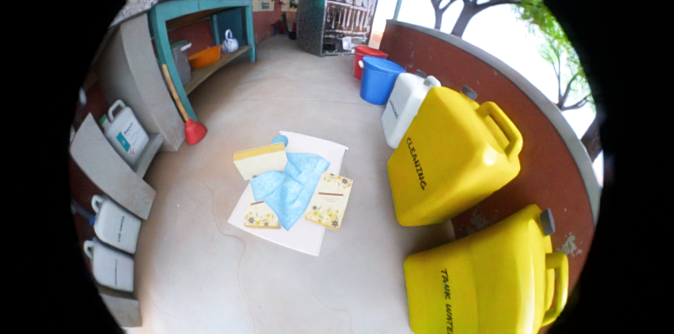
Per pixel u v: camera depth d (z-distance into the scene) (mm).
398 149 534
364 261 417
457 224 479
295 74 1095
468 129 230
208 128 655
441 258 259
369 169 621
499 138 229
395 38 945
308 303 327
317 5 992
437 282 248
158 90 335
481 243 171
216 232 395
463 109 259
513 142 176
